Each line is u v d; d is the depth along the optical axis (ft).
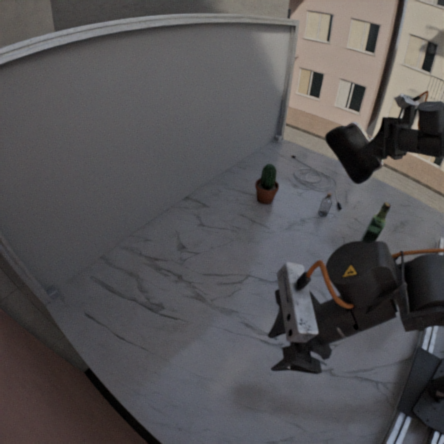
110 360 1.927
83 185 2.149
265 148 4.436
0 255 2.092
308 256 2.767
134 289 2.444
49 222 2.021
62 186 1.980
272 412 1.666
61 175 1.926
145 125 2.374
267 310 2.316
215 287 2.490
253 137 4.068
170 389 1.793
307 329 0.792
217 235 2.970
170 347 2.050
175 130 2.716
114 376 1.832
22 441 0.863
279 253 2.796
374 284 0.798
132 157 2.447
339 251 0.920
